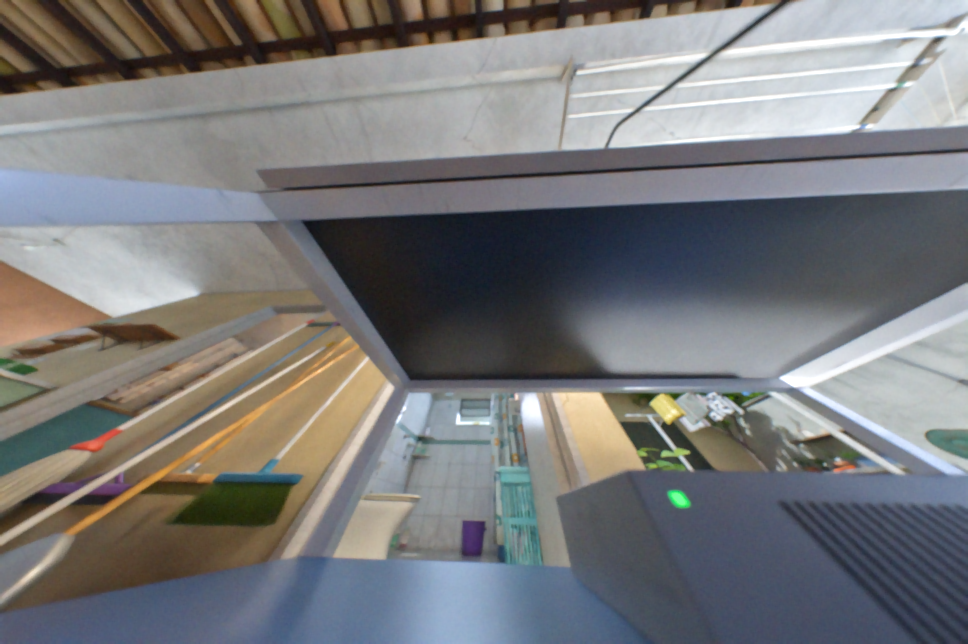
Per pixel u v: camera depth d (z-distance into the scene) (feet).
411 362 2.334
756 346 1.994
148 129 5.051
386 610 0.592
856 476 0.514
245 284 8.472
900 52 4.006
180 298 9.114
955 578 0.371
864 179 0.907
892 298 1.543
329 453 2.326
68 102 4.504
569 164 0.966
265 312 6.831
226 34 4.347
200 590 0.697
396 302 1.675
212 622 0.504
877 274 1.399
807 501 0.475
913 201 1.082
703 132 4.886
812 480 0.511
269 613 0.556
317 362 3.644
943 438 6.338
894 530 0.428
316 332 5.037
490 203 1.007
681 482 0.518
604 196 0.975
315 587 0.755
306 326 5.379
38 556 1.200
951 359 6.468
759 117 4.686
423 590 0.755
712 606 0.356
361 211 1.046
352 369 3.661
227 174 5.697
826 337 1.878
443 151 5.240
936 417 6.740
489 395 12.547
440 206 1.022
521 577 0.953
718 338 1.919
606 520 0.658
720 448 12.350
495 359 2.254
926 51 3.662
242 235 6.958
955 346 6.401
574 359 2.222
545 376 2.502
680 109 4.621
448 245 1.312
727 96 4.465
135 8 3.831
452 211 1.037
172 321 6.244
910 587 0.365
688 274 1.429
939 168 0.874
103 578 1.563
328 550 1.321
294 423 2.712
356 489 1.595
